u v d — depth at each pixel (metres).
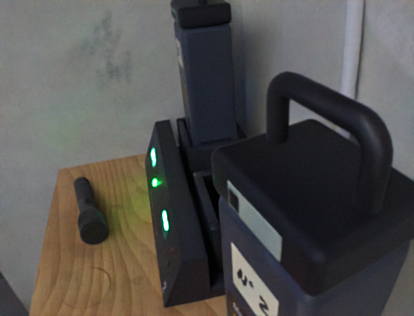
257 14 0.586
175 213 0.464
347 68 0.321
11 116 0.684
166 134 0.642
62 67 0.655
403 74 0.268
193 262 0.400
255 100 0.702
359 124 0.130
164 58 0.688
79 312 0.442
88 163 0.780
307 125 0.210
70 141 0.743
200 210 0.505
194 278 0.416
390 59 0.280
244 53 0.711
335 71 0.378
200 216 0.524
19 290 0.956
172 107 0.748
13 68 0.634
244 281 0.214
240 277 0.218
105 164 0.736
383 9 0.272
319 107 0.148
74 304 0.453
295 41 0.463
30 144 0.727
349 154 0.181
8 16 0.582
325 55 0.392
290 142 0.196
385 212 0.143
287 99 0.181
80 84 0.681
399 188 0.155
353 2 0.286
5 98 0.662
